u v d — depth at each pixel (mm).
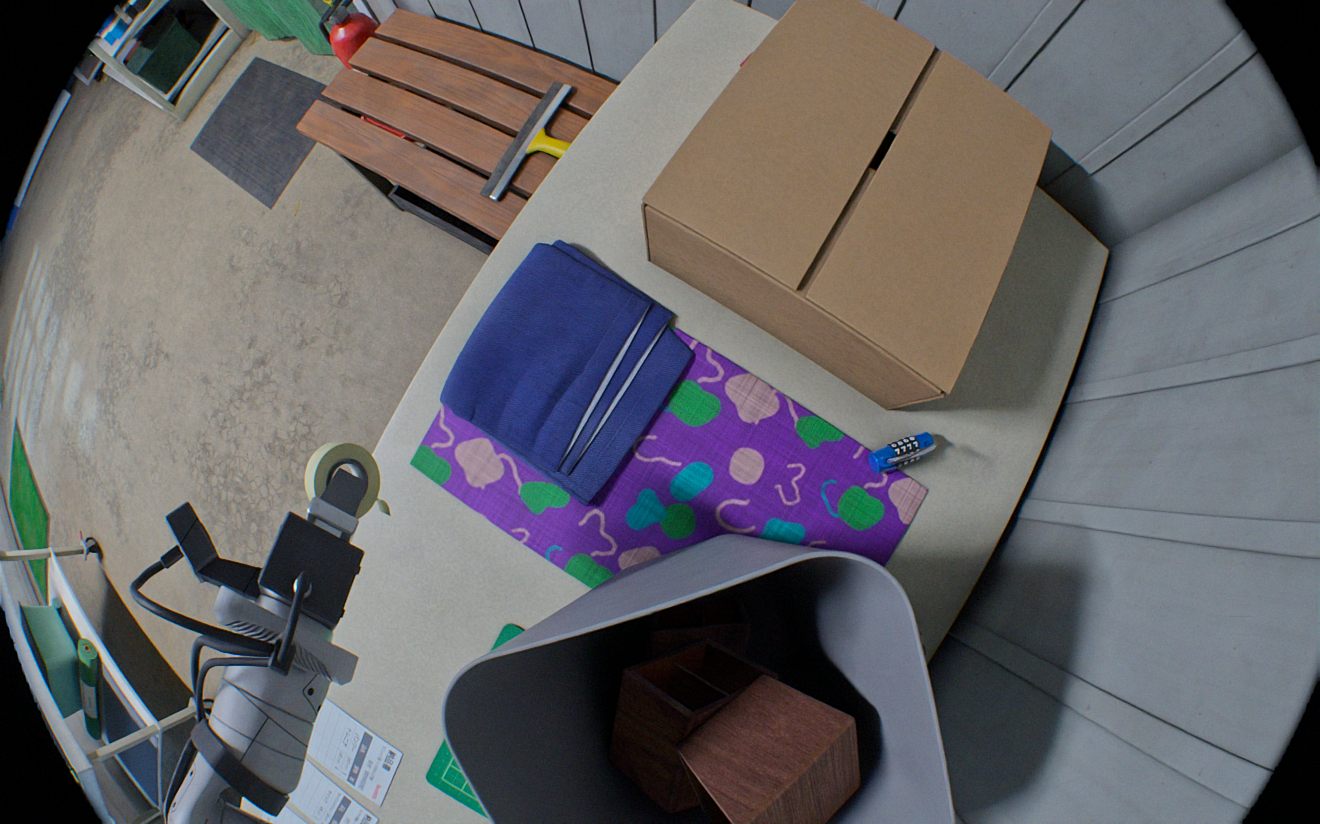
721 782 281
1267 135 219
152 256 1317
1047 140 420
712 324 549
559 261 533
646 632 526
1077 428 520
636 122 562
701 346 545
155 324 1302
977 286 411
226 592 228
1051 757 309
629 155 559
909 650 240
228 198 1325
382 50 897
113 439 1280
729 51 568
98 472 1273
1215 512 271
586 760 355
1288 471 199
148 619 1245
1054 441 555
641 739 359
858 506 536
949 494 539
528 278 529
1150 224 493
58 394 1290
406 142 883
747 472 538
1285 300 231
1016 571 505
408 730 524
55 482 1269
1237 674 179
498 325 527
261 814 511
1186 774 172
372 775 518
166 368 1294
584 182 557
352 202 1318
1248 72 180
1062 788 276
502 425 528
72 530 1258
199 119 1349
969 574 534
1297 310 212
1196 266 383
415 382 545
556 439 528
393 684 527
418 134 883
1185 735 195
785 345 547
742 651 436
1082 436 504
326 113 889
